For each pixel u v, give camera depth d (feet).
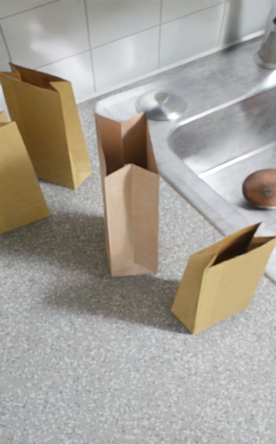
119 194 1.625
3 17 2.075
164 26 2.552
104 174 1.636
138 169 1.520
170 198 2.421
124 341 2.086
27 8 2.093
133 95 2.725
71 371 2.028
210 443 1.899
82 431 1.919
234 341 2.086
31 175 2.078
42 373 2.024
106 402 1.970
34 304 2.164
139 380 2.010
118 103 2.700
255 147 3.211
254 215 3.010
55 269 2.243
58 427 1.926
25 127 2.150
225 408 1.959
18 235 2.325
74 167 2.369
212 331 2.106
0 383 2.005
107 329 2.111
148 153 1.757
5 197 2.123
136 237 1.945
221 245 1.630
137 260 2.134
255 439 1.905
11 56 2.258
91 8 2.246
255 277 1.828
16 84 1.920
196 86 2.758
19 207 2.223
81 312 2.147
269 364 2.040
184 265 2.251
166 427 1.926
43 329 2.111
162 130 2.611
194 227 2.344
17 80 1.895
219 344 2.080
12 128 1.815
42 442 1.901
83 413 1.951
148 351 2.066
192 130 2.737
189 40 2.729
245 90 2.744
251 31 2.916
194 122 2.687
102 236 2.322
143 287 2.201
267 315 2.139
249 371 2.027
